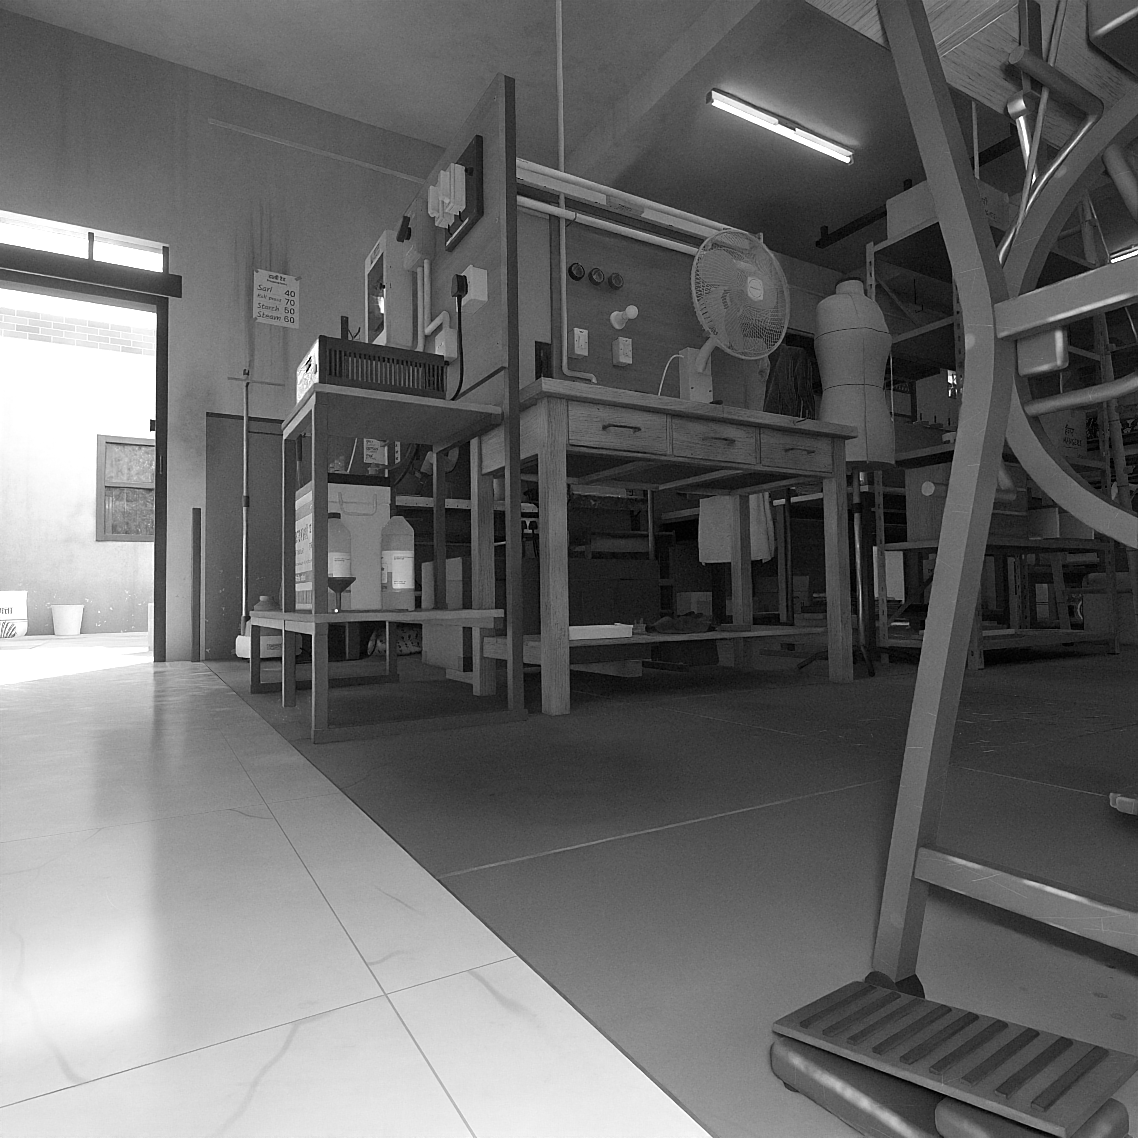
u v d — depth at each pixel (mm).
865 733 1529
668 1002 529
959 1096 349
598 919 667
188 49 3818
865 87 4192
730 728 1612
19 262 3515
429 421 1824
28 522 7583
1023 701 1932
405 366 1723
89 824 984
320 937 641
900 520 4037
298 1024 509
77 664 3698
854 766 1239
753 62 3981
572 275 2451
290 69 3974
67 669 3414
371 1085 444
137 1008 533
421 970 581
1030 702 1912
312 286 4223
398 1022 509
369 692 2359
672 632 2212
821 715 1764
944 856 470
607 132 4379
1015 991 536
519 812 1005
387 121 4418
